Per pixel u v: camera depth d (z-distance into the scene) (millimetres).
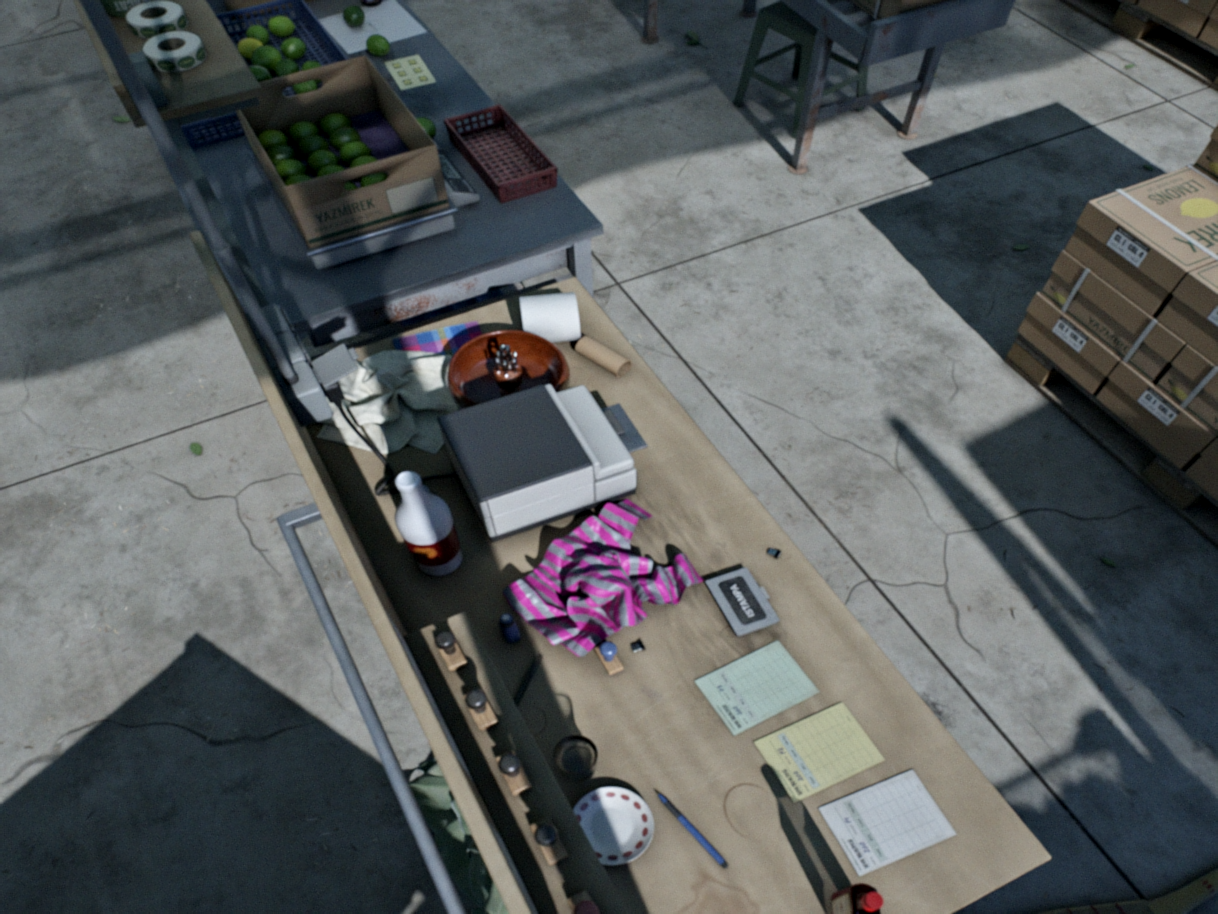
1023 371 2770
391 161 1814
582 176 3398
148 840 2054
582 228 2032
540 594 1507
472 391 1767
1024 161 3388
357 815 2075
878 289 3016
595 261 3127
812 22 2925
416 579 1549
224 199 2121
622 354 1836
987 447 2632
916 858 1274
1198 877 1959
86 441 2723
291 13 2599
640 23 4009
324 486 1174
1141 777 2083
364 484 1666
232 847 2041
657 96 3685
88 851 2044
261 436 2719
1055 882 1960
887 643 2288
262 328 1320
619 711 1407
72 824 2079
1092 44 3829
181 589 2425
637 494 1639
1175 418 2336
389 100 2002
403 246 2012
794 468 2606
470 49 3920
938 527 2481
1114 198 2276
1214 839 2003
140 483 2629
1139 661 2245
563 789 1340
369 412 1698
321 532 2518
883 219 3218
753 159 3433
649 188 3348
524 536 1593
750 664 1444
